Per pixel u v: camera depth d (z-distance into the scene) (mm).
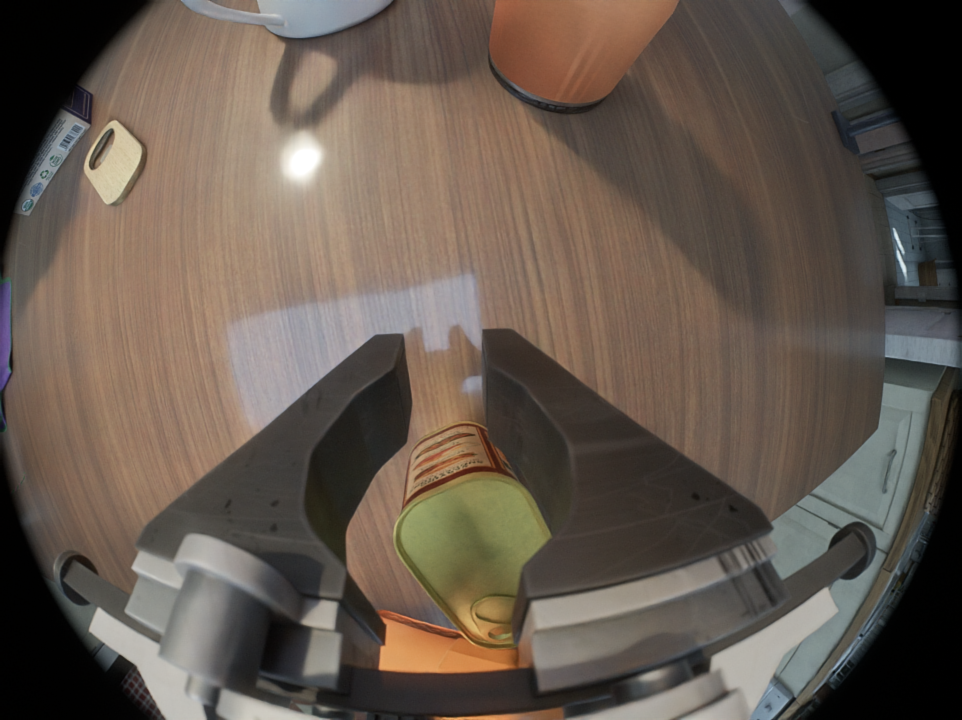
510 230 195
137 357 168
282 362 185
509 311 199
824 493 614
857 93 427
